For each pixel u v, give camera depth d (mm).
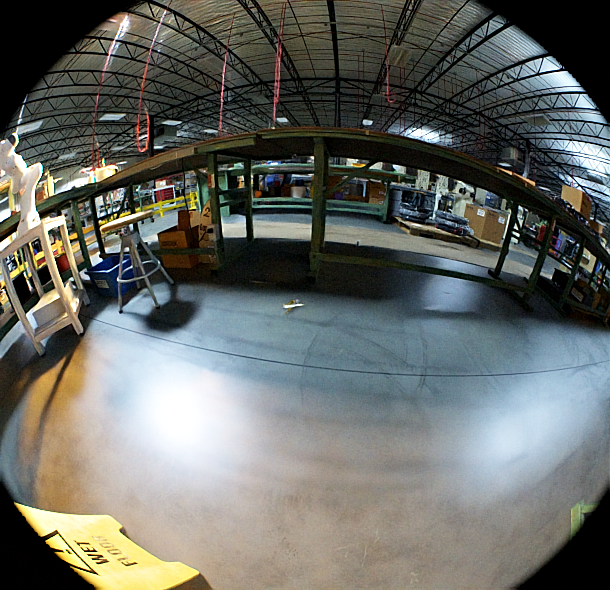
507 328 939
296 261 1590
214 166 1041
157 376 650
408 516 309
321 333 907
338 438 522
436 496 339
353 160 5197
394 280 1380
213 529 276
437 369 726
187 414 547
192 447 459
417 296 1209
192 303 1071
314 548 262
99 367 622
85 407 450
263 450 484
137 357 710
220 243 1324
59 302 637
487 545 145
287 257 1659
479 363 733
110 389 552
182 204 5217
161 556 160
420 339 879
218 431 517
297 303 1063
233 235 2250
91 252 2276
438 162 1025
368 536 281
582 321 992
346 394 651
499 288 1423
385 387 671
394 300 1157
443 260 1866
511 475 304
